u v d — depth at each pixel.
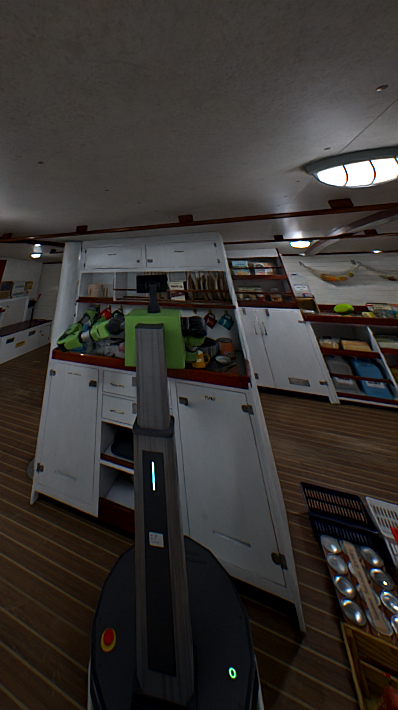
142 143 0.401
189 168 0.542
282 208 1.132
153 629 0.646
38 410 2.134
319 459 1.529
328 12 0.185
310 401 2.146
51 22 0.180
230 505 1.026
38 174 0.529
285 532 0.997
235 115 0.328
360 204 1.098
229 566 0.951
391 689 0.661
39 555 1.068
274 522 0.961
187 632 0.644
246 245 2.733
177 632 0.637
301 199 0.957
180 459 1.155
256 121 0.348
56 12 0.172
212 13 0.180
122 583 0.821
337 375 2.195
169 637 0.635
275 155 0.489
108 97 0.274
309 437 1.718
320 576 0.969
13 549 1.093
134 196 0.792
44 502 1.305
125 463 1.227
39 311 4.335
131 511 1.136
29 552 1.080
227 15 0.182
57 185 0.623
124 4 0.169
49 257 4.111
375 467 1.459
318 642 0.803
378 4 0.181
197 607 0.759
